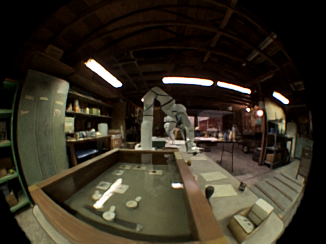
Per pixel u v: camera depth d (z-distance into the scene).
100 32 1.057
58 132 1.092
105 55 1.563
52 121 0.956
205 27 0.712
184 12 0.869
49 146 0.908
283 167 0.926
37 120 0.669
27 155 0.488
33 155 0.597
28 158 0.500
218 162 2.504
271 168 1.199
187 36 1.803
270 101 1.374
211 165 0.559
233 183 0.314
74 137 1.655
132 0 0.450
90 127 2.578
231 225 0.115
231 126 7.606
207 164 0.583
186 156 0.798
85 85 1.832
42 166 0.734
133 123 5.460
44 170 0.759
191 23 0.735
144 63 2.068
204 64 1.870
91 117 2.541
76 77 1.365
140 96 5.185
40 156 0.723
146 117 0.818
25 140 0.469
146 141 0.704
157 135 9.689
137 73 2.708
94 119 2.689
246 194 0.215
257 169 1.510
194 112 8.415
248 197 0.196
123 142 3.587
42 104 0.716
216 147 4.683
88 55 1.552
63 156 1.185
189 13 0.881
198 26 0.736
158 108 8.112
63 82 1.019
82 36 0.904
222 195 0.258
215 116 8.517
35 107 0.599
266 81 1.846
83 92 1.755
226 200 0.228
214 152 3.684
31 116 0.552
